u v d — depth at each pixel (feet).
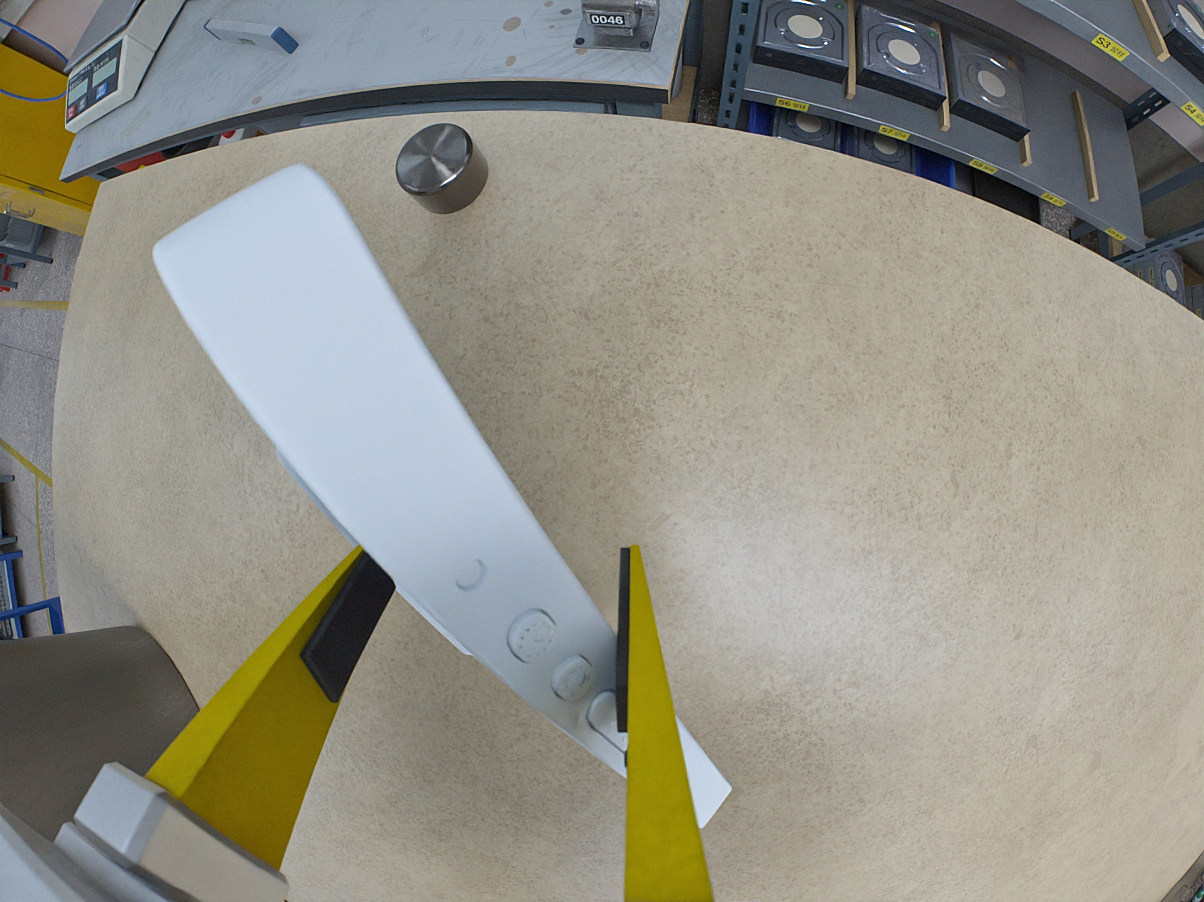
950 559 0.726
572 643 0.217
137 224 0.921
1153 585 0.656
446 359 0.814
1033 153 1.766
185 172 0.891
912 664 0.741
